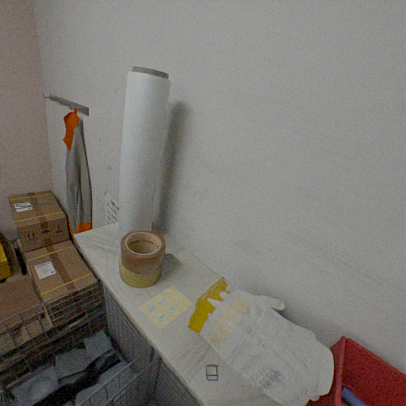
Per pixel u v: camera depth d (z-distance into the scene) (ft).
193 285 1.606
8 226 5.155
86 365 3.715
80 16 2.500
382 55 0.799
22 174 4.920
